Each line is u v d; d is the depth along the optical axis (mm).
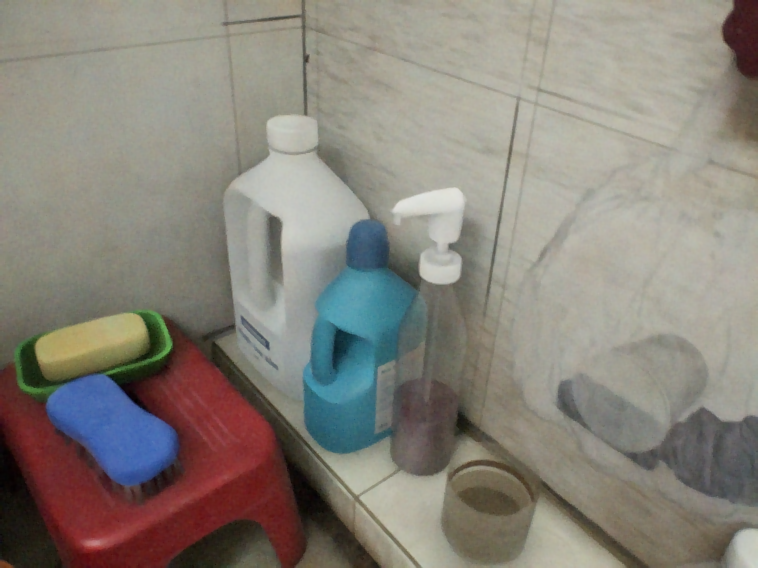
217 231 749
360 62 645
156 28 602
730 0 365
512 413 635
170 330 685
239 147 717
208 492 516
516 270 567
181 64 633
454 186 595
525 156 518
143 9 587
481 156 556
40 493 512
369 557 635
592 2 431
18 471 703
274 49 691
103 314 702
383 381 632
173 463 515
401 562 583
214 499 521
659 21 400
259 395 743
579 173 483
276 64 701
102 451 483
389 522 600
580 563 572
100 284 683
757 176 384
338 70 678
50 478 515
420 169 626
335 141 726
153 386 612
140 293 720
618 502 561
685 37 391
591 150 468
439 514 609
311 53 707
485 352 638
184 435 561
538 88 487
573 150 480
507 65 503
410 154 630
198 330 797
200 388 612
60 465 528
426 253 545
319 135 748
